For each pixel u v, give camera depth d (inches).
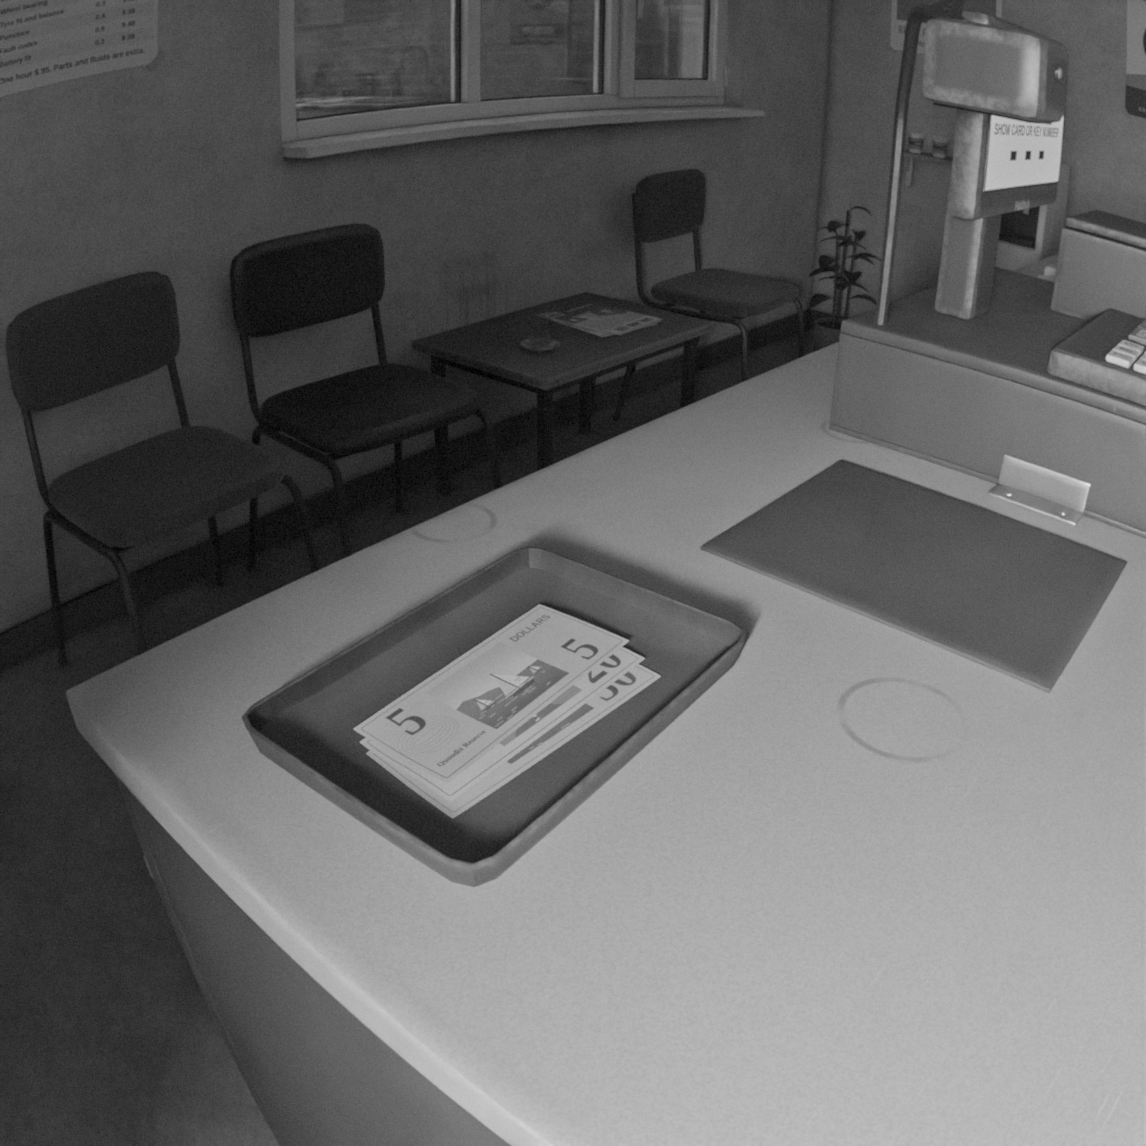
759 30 133.98
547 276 119.84
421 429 83.34
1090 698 21.41
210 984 24.63
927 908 16.20
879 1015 14.25
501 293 114.95
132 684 21.39
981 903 16.21
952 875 16.86
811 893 16.63
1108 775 19.03
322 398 87.48
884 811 18.41
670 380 147.07
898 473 32.15
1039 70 18.66
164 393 85.94
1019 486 30.95
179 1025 51.04
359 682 21.52
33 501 78.78
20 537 78.78
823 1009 14.42
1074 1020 13.68
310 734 19.95
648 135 124.33
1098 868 16.71
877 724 20.76
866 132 152.69
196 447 77.86
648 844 17.72
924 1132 12.20
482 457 121.84
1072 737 20.19
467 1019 14.27
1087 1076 12.61
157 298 76.49
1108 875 16.52
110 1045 48.78
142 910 58.67
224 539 96.47
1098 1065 12.76
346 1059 18.29
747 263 153.08
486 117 105.65
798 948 15.55
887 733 20.49
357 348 101.75
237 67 78.24
